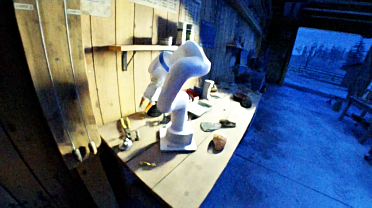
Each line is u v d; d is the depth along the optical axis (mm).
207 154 677
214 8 1459
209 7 1368
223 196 1217
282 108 3554
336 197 1122
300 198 1154
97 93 728
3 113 391
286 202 1127
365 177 1331
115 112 868
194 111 1106
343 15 3631
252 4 2748
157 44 980
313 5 3637
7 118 405
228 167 1585
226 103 1330
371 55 4423
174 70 456
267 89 5379
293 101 4272
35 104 481
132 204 1062
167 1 900
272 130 2439
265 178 1421
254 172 1510
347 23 3928
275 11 5044
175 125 682
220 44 1892
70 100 484
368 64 4542
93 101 717
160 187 480
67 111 485
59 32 383
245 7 1964
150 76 1037
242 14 2213
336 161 1642
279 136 2257
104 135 717
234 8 1941
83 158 594
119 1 643
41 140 530
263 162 1666
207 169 585
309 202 1104
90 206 865
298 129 2518
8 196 440
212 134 843
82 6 513
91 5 540
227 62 2355
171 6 948
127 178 967
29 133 482
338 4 3195
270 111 3284
